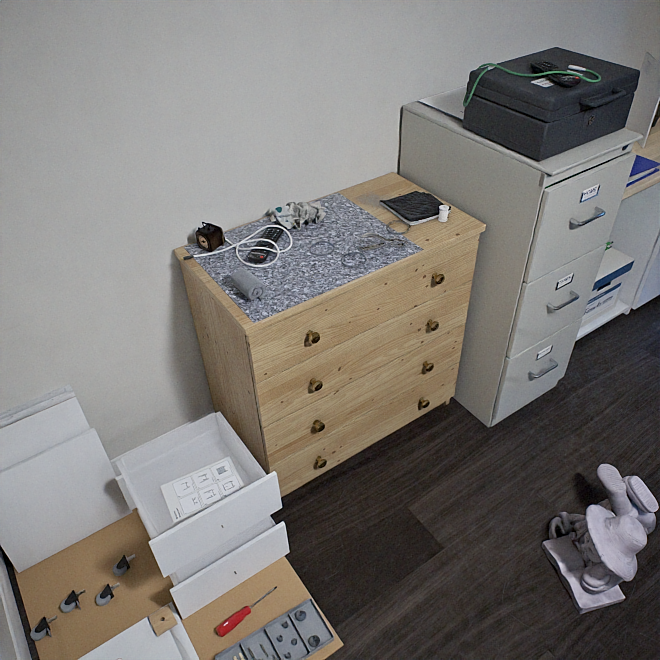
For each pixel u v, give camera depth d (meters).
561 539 1.813
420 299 1.767
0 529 1.710
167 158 1.542
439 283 1.724
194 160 1.588
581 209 1.680
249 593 1.732
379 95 1.824
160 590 1.746
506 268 1.775
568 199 1.611
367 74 1.757
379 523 1.900
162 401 1.990
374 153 1.938
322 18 1.579
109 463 1.828
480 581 1.747
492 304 1.892
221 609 1.699
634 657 1.580
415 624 1.660
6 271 1.460
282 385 1.613
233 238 1.712
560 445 2.114
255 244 1.684
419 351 1.918
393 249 1.646
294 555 1.824
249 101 1.587
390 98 1.854
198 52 1.442
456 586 1.738
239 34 1.475
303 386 1.668
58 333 1.632
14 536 1.742
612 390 2.306
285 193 1.819
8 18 1.192
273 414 1.659
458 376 2.212
